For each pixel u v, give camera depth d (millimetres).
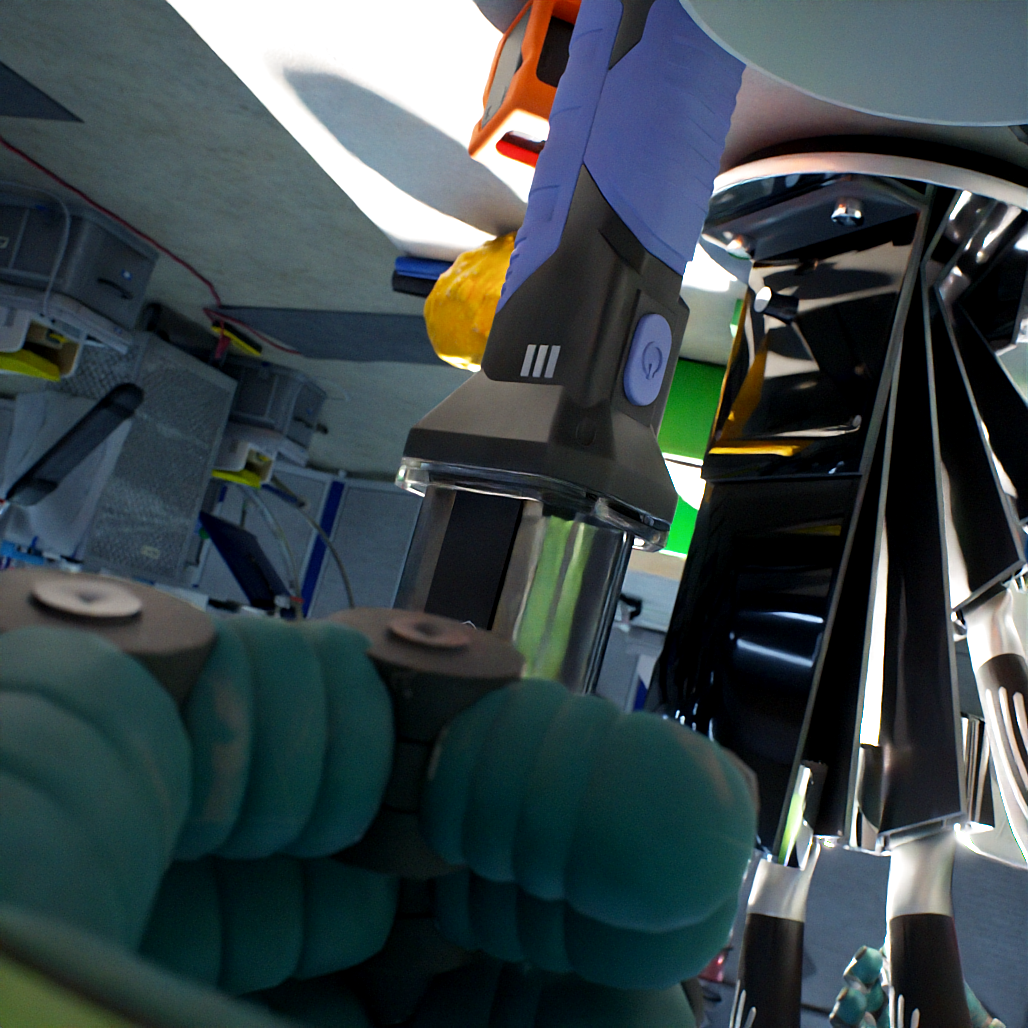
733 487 542
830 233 522
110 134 3065
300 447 5424
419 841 78
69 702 57
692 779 74
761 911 478
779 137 504
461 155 606
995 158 473
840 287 511
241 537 6087
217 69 2528
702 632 531
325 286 3881
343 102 582
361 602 7514
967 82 231
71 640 63
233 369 5301
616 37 312
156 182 3331
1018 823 435
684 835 72
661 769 74
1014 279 526
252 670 72
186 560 9841
